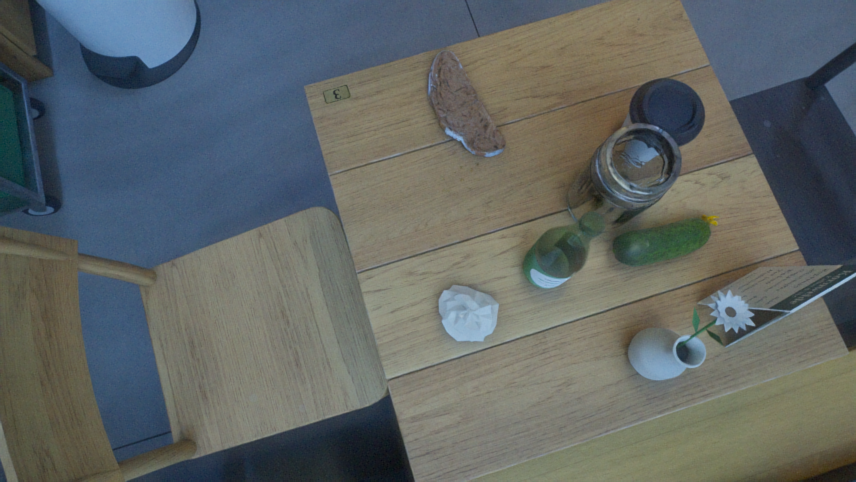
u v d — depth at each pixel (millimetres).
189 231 1533
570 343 728
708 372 719
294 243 1049
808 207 1060
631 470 913
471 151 780
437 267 753
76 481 696
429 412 709
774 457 917
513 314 737
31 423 684
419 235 764
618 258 714
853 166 1078
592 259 754
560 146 794
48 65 1656
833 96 1618
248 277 1034
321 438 1403
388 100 812
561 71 821
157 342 1006
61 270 806
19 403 681
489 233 767
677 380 717
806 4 1690
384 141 797
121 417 1418
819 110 1106
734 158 790
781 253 755
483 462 694
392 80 819
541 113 808
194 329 1011
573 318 736
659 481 909
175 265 1040
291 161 1580
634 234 705
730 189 777
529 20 1683
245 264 1040
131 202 1554
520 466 915
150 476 1384
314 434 1406
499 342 729
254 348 1003
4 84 1492
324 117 806
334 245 1048
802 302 575
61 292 797
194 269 1038
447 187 780
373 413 1417
